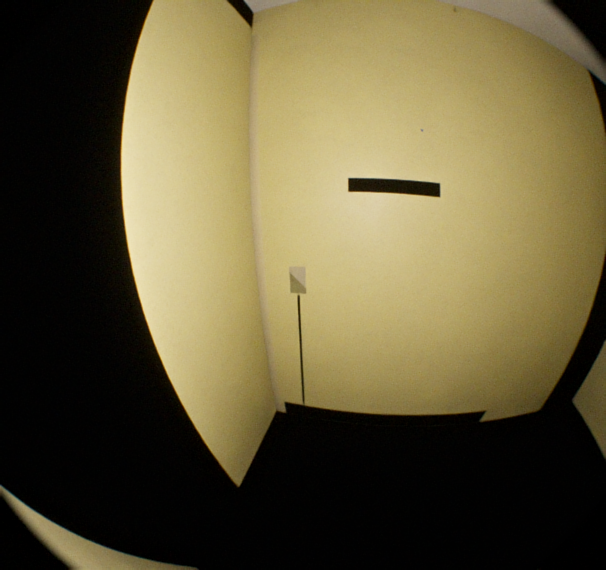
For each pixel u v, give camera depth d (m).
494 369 0.773
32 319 0.149
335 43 0.516
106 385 0.276
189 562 0.257
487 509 0.378
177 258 0.486
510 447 0.632
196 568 0.256
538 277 0.592
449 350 0.809
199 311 0.578
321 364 0.993
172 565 0.188
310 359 0.999
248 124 0.714
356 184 0.708
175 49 0.285
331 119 0.646
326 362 0.982
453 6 0.269
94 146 0.218
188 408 0.504
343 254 0.802
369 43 0.486
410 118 0.574
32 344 0.143
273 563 0.351
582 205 0.403
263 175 0.776
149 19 0.165
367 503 0.617
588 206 0.385
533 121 0.393
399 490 0.649
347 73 0.563
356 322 0.878
